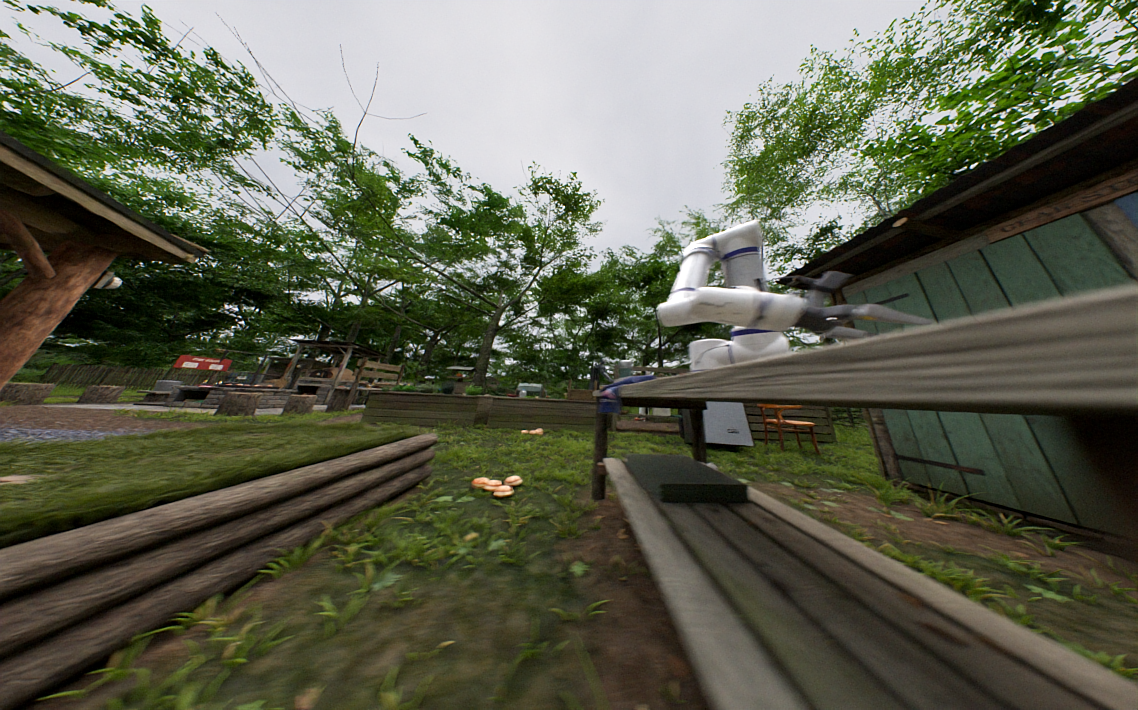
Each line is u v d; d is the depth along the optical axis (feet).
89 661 1.344
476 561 2.444
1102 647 1.830
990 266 4.122
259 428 4.039
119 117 43.658
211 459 2.416
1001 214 4.304
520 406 11.661
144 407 13.118
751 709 0.854
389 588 2.071
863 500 4.557
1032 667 1.058
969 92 39.632
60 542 1.287
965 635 1.176
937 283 4.717
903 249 5.454
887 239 5.304
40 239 6.214
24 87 42.829
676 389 0.997
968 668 1.025
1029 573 2.637
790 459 7.734
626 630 1.790
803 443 10.498
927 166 17.706
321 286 61.598
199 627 1.672
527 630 1.759
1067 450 0.264
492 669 1.502
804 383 0.448
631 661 1.581
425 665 1.507
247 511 1.997
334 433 4.057
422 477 4.286
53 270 5.838
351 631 1.695
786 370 0.489
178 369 17.519
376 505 3.333
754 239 2.868
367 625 1.742
